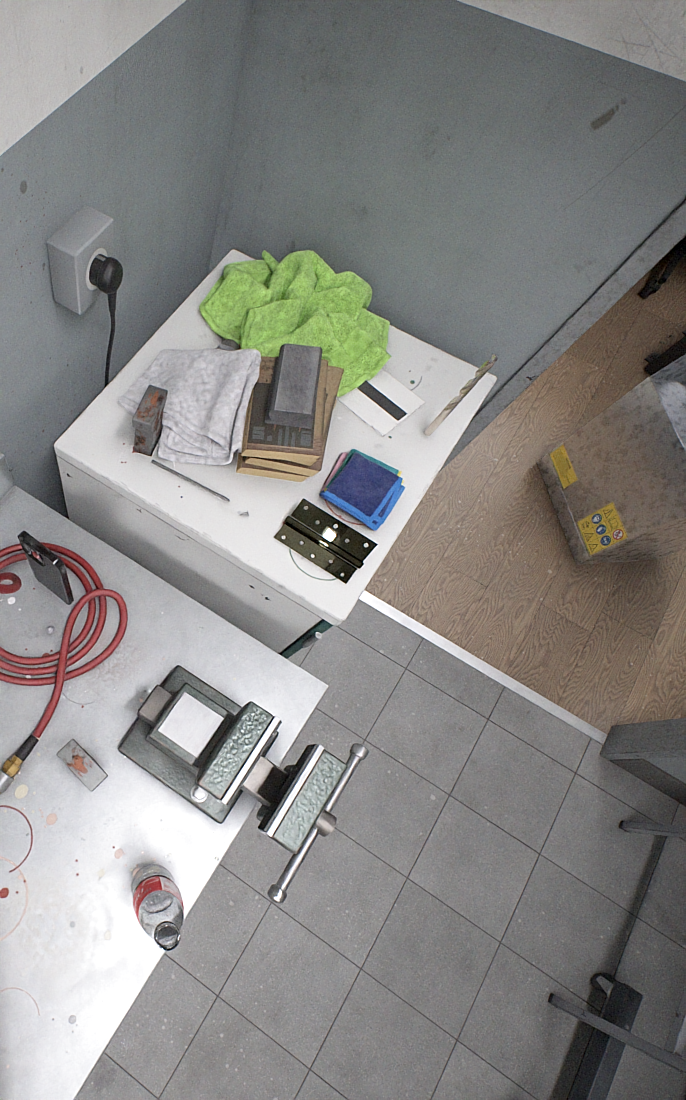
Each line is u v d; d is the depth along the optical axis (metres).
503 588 1.762
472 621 1.725
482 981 1.408
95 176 0.633
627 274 0.682
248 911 1.460
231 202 0.918
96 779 0.625
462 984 1.404
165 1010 1.387
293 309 0.785
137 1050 1.360
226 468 0.770
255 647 0.767
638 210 0.636
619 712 1.631
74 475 0.836
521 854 1.504
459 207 0.736
